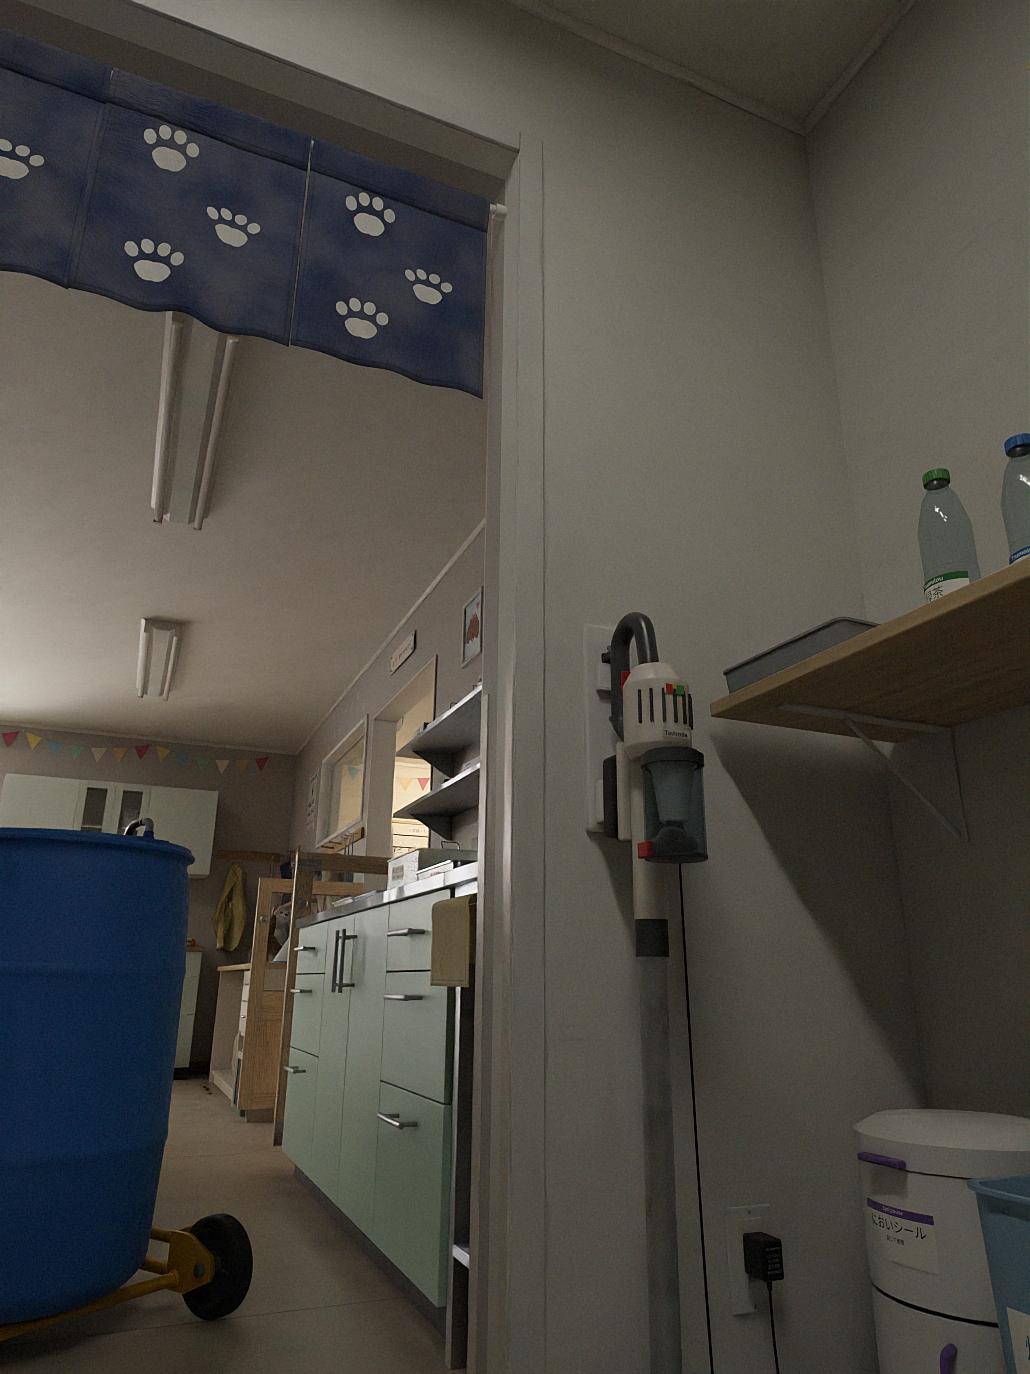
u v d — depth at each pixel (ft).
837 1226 3.984
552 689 4.218
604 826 3.968
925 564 4.831
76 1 4.403
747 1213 3.816
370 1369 5.031
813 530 5.227
